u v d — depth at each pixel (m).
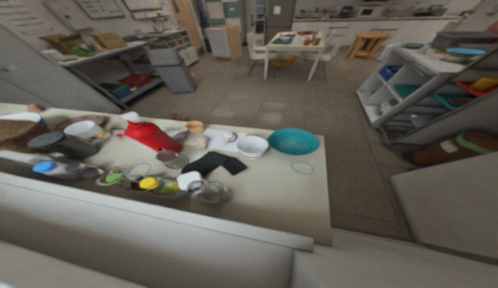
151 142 0.423
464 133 1.036
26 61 1.271
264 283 0.213
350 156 1.427
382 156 1.416
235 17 4.180
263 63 3.583
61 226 0.277
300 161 0.494
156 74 2.754
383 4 3.580
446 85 1.071
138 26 2.540
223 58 3.899
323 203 0.393
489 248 0.620
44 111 0.790
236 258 0.235
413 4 3.600
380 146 1.510
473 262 0.566
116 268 0.231
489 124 1.007
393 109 1.416
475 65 0.922
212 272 0.224
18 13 1.458
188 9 3.490
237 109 2.106
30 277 0.166
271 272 0.222
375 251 0.381
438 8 3.364
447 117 1.014
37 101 1.382
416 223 0.921
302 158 0.505
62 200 0.315
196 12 3.763
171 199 0.411
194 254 0.240
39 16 1.578
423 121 1.271
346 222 1.013
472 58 1.196
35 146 0.422
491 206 0.644
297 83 2.684
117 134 0.603
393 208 1.070
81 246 0.253
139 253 0.244
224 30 3.157
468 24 1.537
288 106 2.123
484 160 0.702
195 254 0.240
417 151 1.321
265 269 0.224
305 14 4.033
